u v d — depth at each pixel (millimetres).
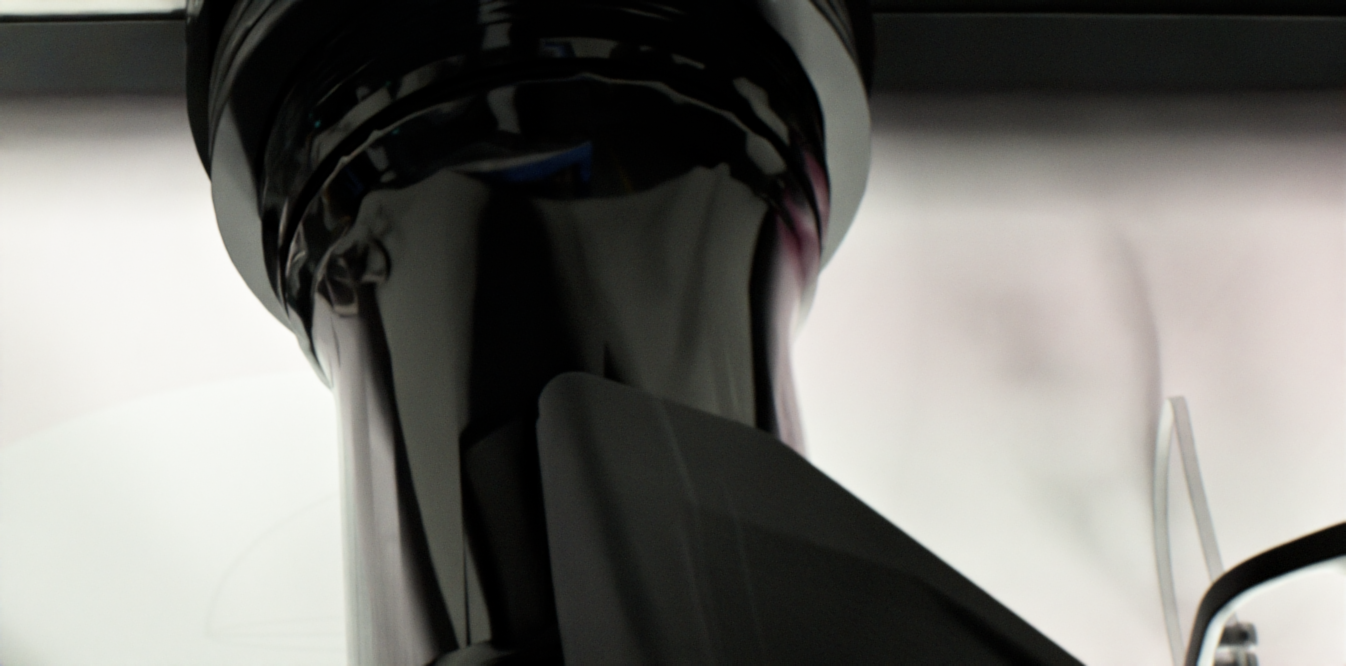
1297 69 225
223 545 267
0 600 273
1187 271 241
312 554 268
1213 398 251
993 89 228
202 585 271
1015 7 223
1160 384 250
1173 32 223
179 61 228
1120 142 231
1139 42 224
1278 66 225
